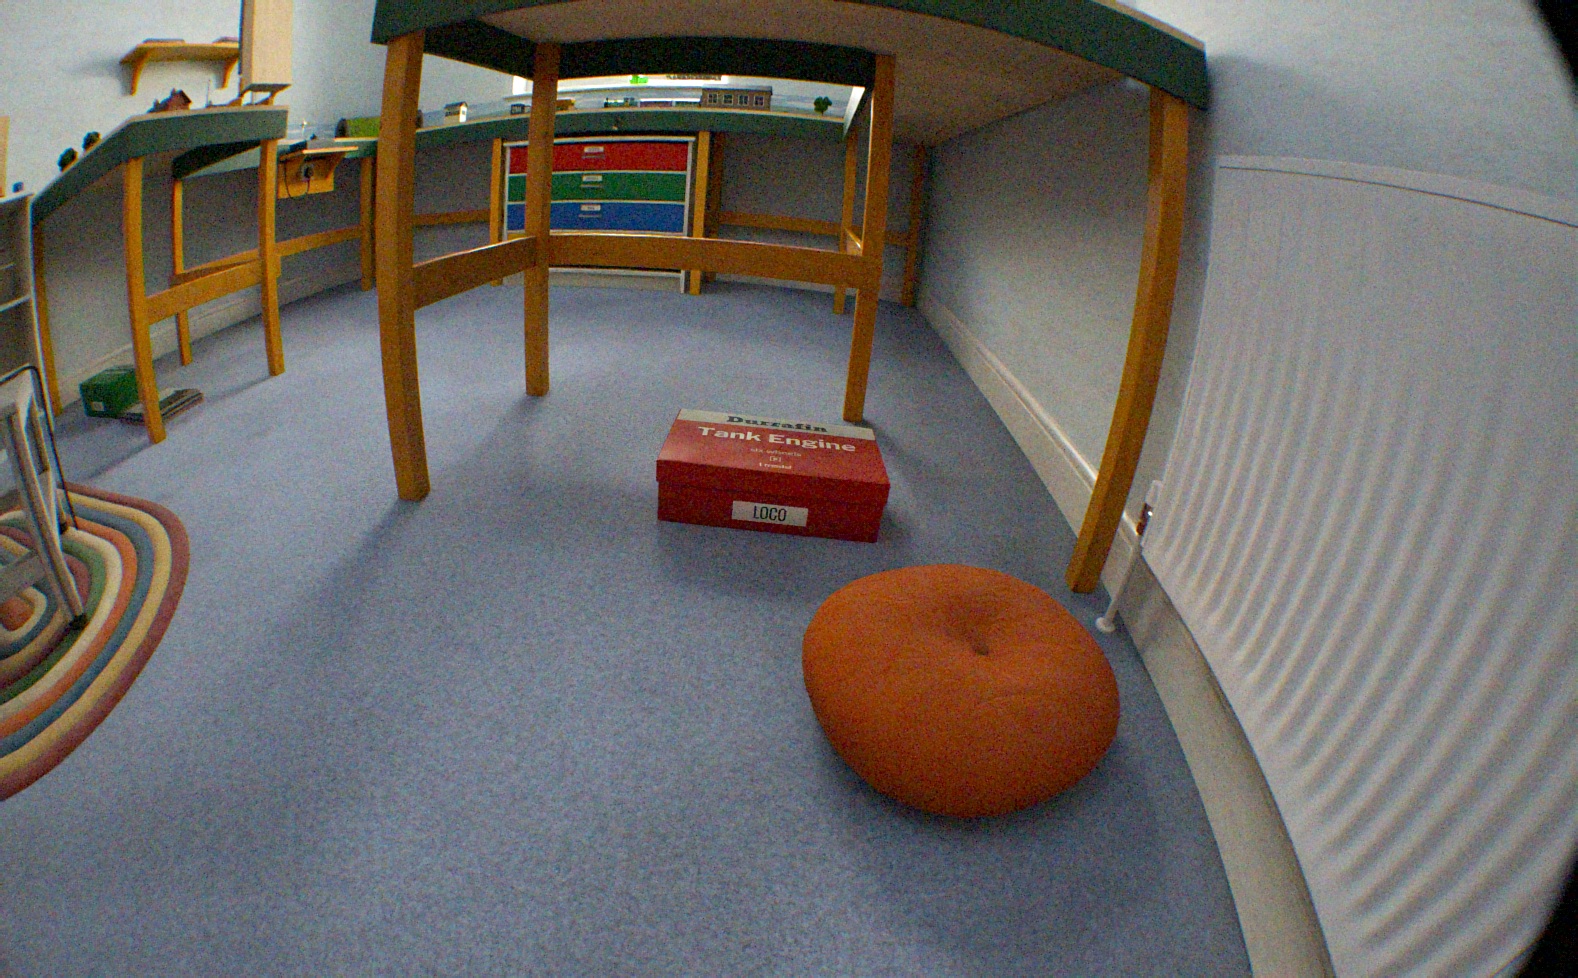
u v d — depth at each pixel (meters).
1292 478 0.349
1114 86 0.768
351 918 0.333
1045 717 0.471
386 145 0.717
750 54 1.083
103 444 1.055
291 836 0.386
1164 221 0.584
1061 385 1.142
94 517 0.745
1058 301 1.164
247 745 0.461
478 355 1.739
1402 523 0.195
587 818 0.484
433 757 0.518
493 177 2.631
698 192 2.539
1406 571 0.183
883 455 1.246
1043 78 0.901
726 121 2.366
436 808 0.464
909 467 1.201
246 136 1.132
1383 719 0.172
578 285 2.841
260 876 0.333
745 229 3.044
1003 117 1.425
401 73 0.666
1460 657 0.109
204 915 0.267
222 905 0.287
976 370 1.789
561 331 2.018
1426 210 0.134
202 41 1.450
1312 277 0.304
